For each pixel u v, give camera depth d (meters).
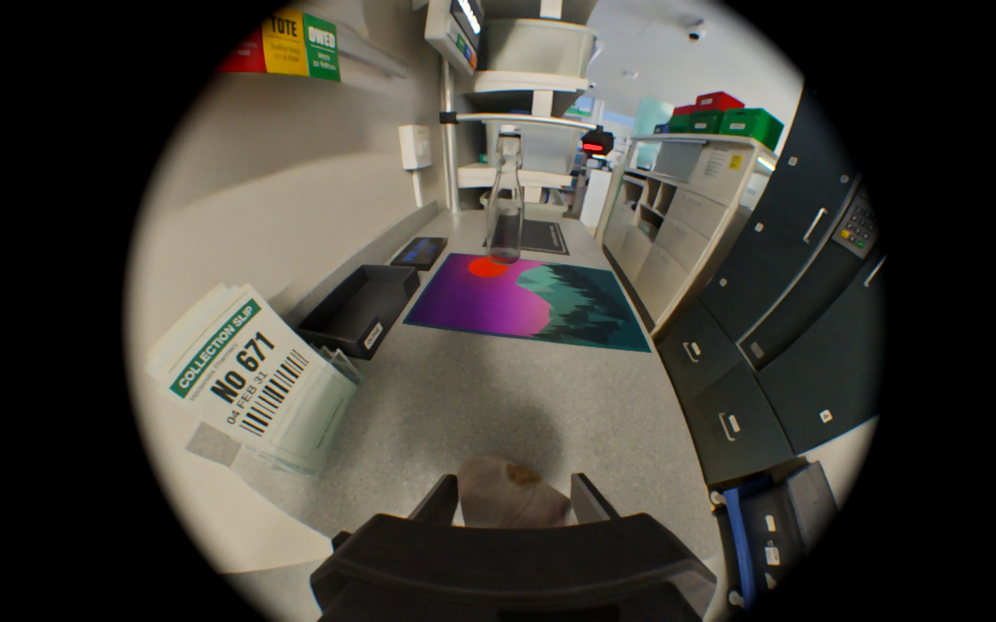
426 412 0.159
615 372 0.197
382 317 0.233
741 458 0.524
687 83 1.204
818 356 0.313
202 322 0.064
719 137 0.621
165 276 0.050
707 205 0.840
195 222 0.066
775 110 0.749
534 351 0.213
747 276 0.634
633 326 0.247
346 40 0.097
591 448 0.144
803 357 0.368
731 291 0.724
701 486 0.111
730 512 0.483
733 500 0.511
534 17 0.291
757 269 0.580
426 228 0.463
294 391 0.108
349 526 0.089
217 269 0.093
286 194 0.144
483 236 0.432
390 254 0.350
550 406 0.170
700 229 0.913
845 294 0.226
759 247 0.562
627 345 0.223
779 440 0.390
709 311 0.876
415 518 0.059
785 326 0.460
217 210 0.081
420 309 0.249
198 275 0.077
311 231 0.190
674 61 0.935
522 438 0.149
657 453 0.137
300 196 0.162
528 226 0.491
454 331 0.228
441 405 0.165
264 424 0.082
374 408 0.156
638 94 1.998
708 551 0.074
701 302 0.930
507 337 0.225
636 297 1.696
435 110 0.398
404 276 0.277
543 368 0.198
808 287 0.366
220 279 0.097
